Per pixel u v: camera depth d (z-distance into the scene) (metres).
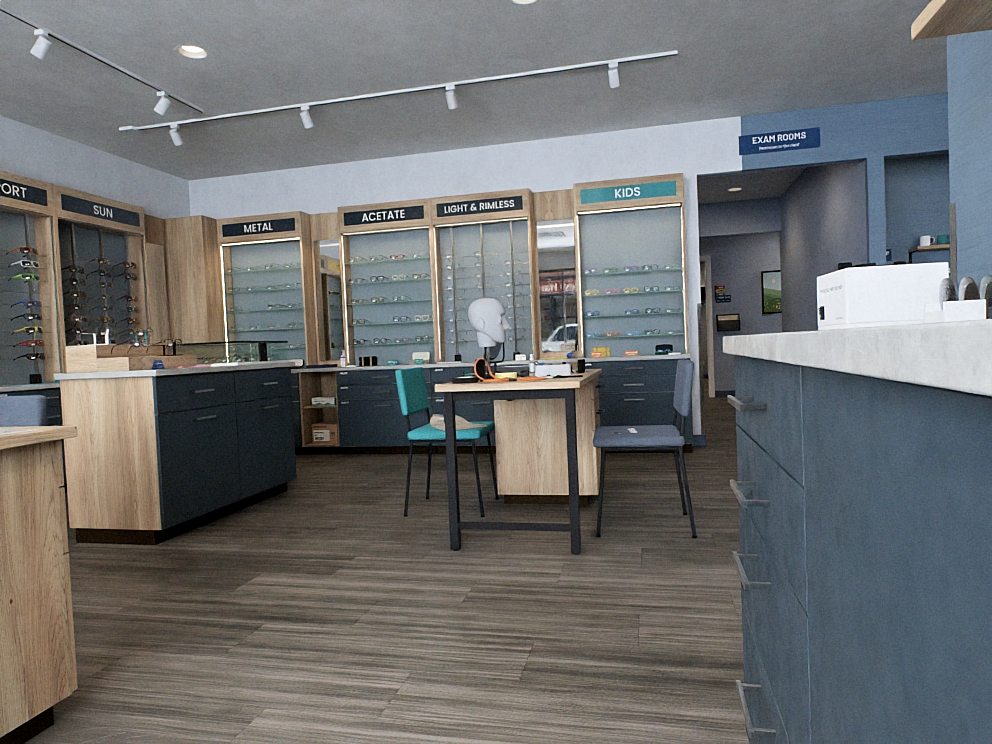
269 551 3.108
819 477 0.686
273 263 6.445
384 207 5.966
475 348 6.011
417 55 4.055
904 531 0.456
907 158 6.045
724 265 10.123
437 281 5.943
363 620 2.258
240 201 6.525
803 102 5.168
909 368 0.382
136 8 3.380
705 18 3.744
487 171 5.938
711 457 5.066
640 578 2.544
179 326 6.264
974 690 0.362
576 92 4.761
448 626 2.179
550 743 1.514
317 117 5.038
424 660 1.947
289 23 3.599
